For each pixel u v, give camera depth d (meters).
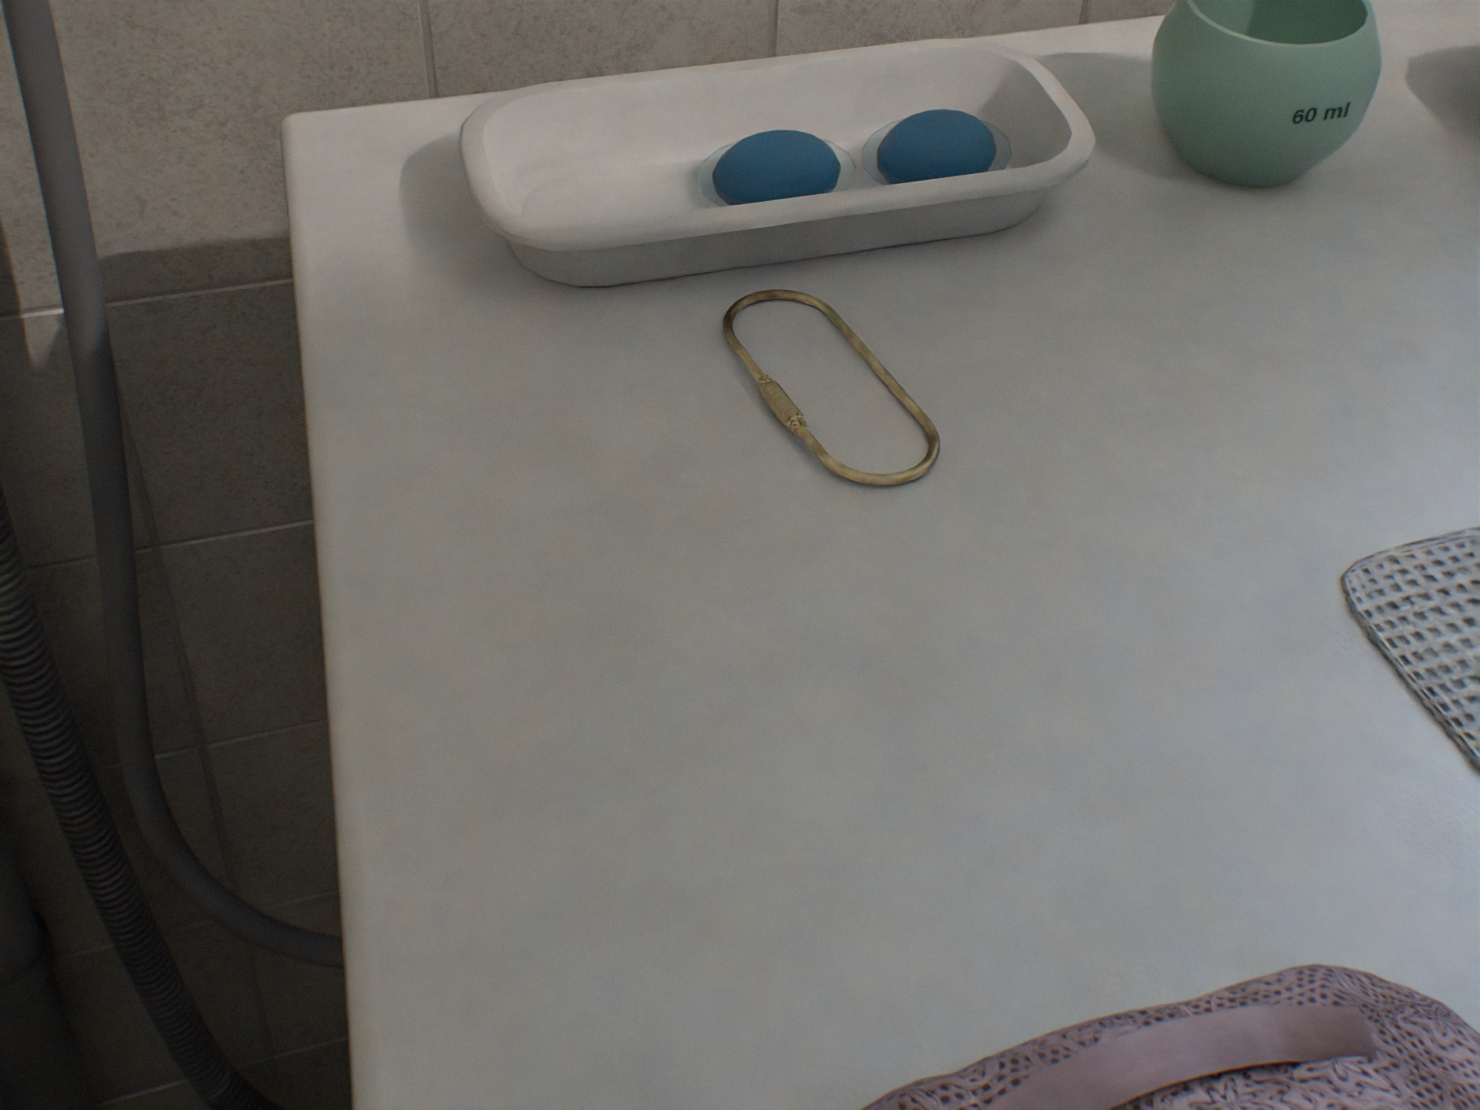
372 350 0.503
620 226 0.504
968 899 0.366
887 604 0.429
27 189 0.714
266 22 0.697
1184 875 0.373
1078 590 0.435
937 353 0.507
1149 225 0.562
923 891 0.367
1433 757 0.399
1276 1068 0.317
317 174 0.574
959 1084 0.315
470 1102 0.332
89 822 0.878
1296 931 0.364
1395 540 0.452
